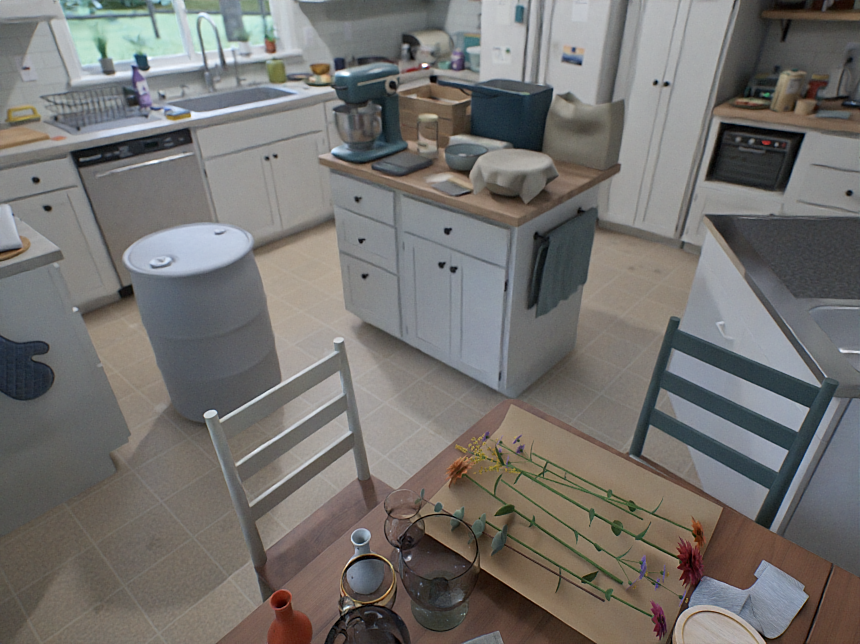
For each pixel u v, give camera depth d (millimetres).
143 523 2038
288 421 2458
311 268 3639
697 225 3544
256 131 3487
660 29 3253
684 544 1028
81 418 2058
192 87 3722
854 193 2961
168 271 2061
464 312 2401
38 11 2775
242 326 2253
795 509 1516
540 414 1375
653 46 3312
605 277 3485
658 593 996
